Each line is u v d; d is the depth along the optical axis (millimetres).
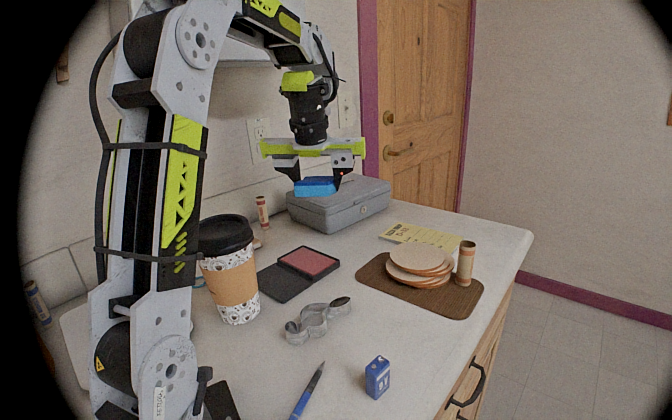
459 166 1966
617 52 1287
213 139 688
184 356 235
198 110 238
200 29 220
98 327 212
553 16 1401
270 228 774
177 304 232
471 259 504
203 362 391
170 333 226
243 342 426
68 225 492
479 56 1700
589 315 1700
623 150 1424
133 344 195
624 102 1348
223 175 730
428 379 366
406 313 476
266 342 426
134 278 244
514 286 2000
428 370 378
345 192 765
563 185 1668
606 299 1698
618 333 1546
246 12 271
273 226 785
